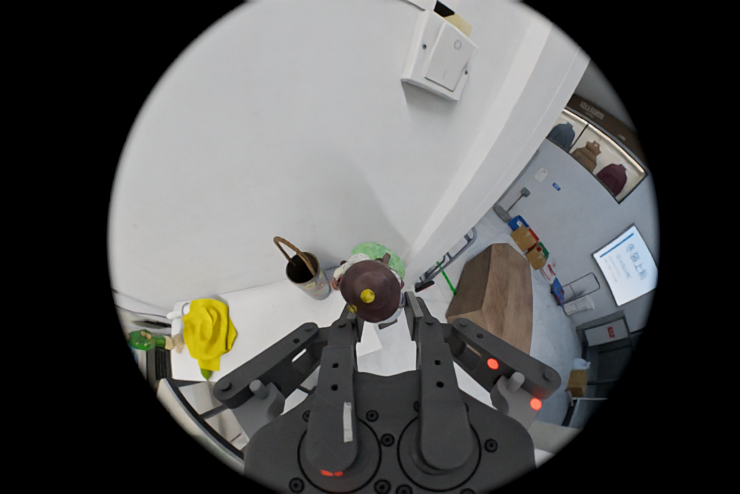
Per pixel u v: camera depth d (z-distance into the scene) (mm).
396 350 908
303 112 100
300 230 243
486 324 652
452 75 88
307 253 262
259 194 149
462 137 198
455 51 61
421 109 140
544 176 1715
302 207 205
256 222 180
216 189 105
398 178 238
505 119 141
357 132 145
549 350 898
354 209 261
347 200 235
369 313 68
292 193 176
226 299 265
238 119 69
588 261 1083
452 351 58
